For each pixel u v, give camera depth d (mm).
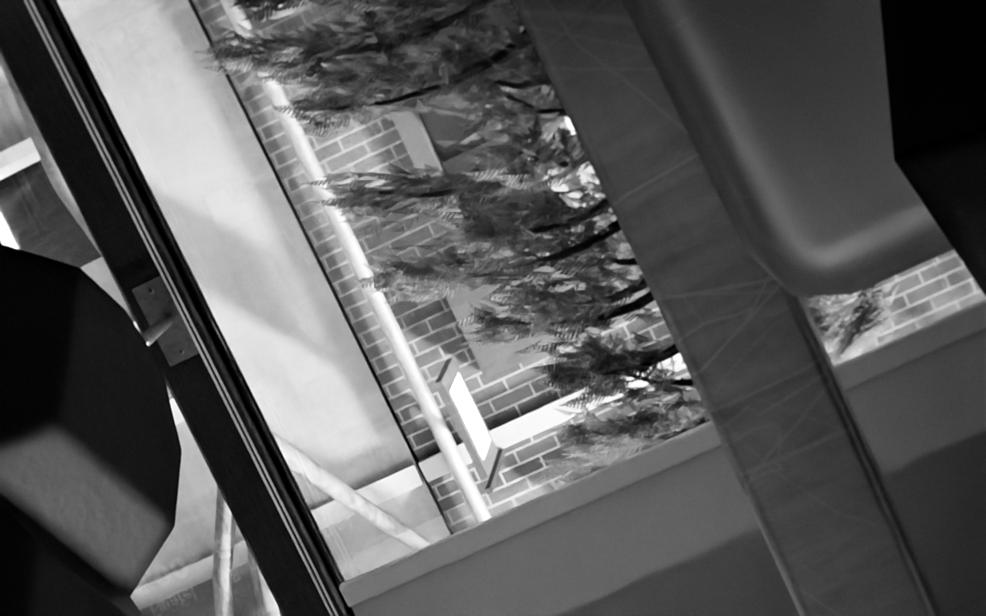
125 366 90
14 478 85
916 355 2631
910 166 56
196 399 2796
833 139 160
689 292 405
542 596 2763
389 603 2790
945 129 55
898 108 56
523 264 5373
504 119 5298
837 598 414
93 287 90
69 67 2726
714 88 159
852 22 155
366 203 5271
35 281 88
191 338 2777
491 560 2762
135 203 2752
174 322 2775
